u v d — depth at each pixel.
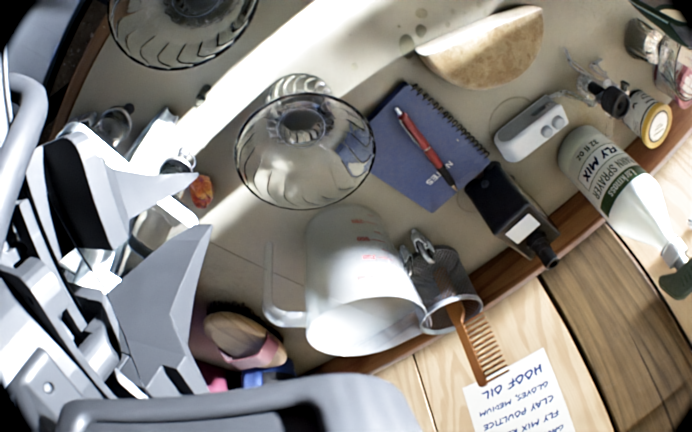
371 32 0.286
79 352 0.051
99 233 0.064
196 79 0.285
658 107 0.312
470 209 0.460
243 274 0.469
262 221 0.413
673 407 0.225
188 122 0.312
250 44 0.274
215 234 0.413
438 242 0.493
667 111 0.319
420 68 0.318
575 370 0.368
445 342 0.547
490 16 0.280
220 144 0.336
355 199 0.415
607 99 0.284
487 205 0.386
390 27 0.285
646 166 0.392
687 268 0.232
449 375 0.508
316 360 0.679
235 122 0.324
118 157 0.193
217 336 0.483
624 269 0.380
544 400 0.376
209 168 0.352
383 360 0.593
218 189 0.371
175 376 0.087
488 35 0.270
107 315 0.072
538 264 0.477
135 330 0.098
